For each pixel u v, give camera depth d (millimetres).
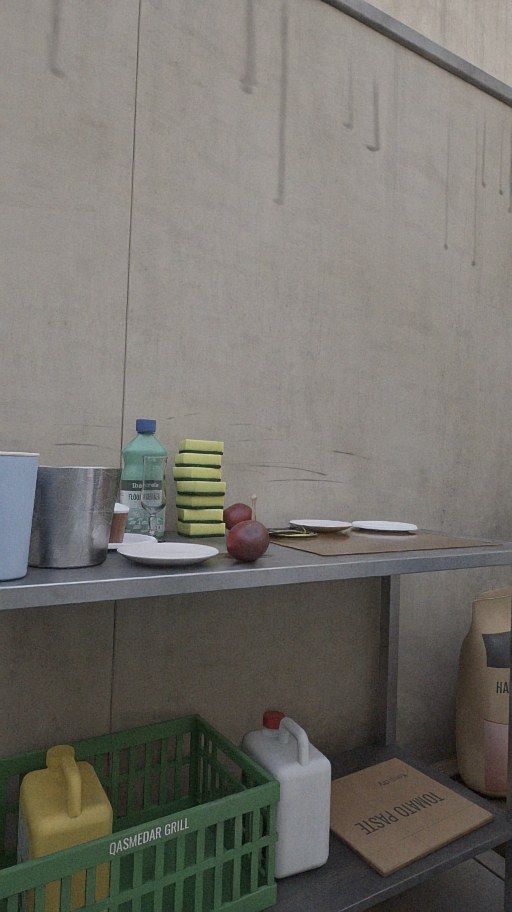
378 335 1728
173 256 1387
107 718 1301
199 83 1424
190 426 1409
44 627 1232
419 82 1820
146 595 805
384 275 1741
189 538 1239
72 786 918
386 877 1109
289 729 1153
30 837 896
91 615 1283
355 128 1684
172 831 916
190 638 1407
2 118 1192
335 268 1644
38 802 944
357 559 1030
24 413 1212
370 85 1714
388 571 1042
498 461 2017
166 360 1377
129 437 1329
